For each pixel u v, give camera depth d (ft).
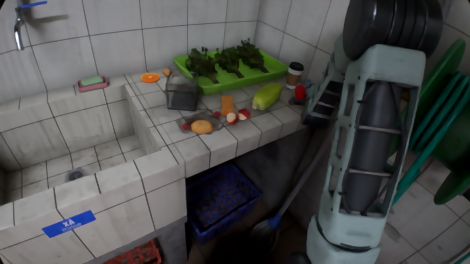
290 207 4.751
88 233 1.867
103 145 3.185
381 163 1.030
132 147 3.231
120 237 2.168
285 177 4.086
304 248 4.252
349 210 1.069
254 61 3.562
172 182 2.127
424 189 2.450
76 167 2.829
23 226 1.418
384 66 0.901
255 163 4.747
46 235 1.596
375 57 0.900
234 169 4.871
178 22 3.114
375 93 0.977
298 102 2.502
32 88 2.489
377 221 1.042
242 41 3.695
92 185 1.725
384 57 0.893
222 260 3.921
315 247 1.235
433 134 1.474
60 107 2.580
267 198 4.768
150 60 3.214
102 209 1.801
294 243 4.311
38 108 2.423
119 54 2.910
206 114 2.611
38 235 1.547
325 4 2.812
